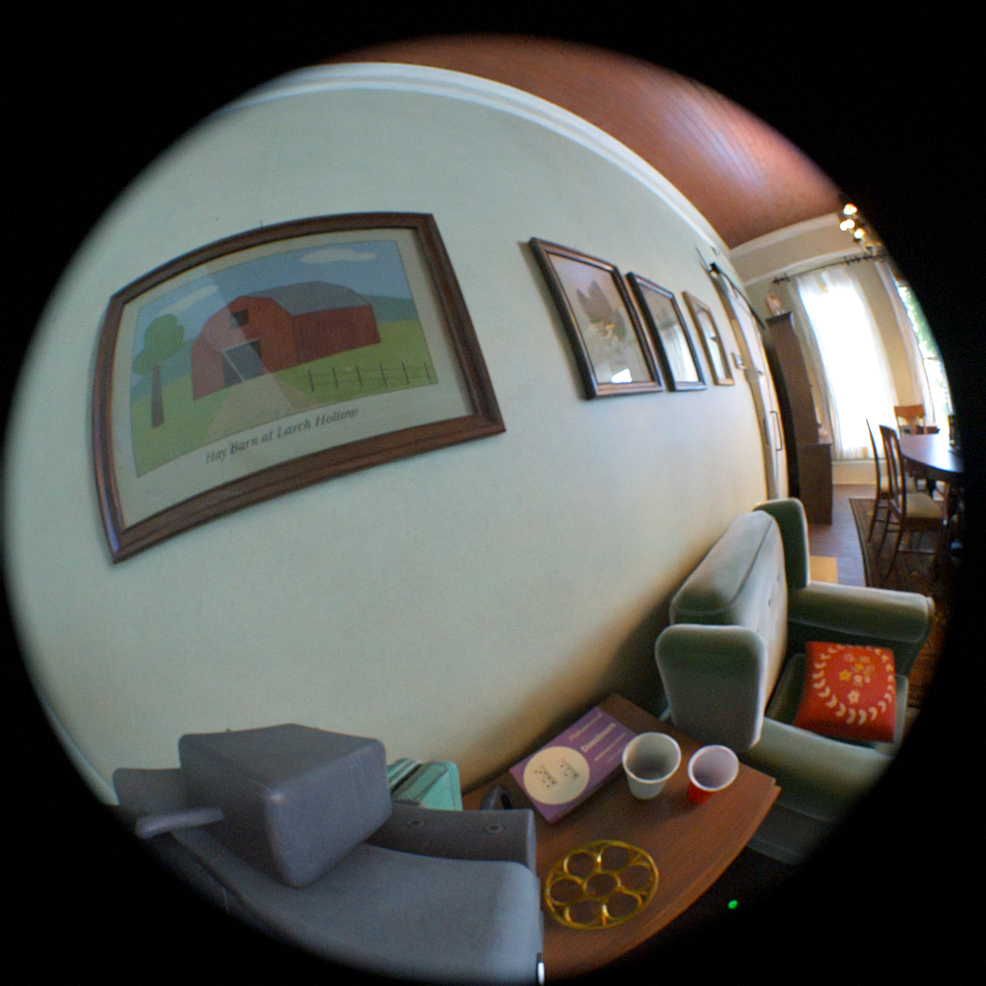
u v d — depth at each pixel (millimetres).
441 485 337
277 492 239
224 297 194
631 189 679
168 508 185
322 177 214
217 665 213
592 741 336
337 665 281
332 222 233
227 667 219
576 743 343
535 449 398
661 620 585
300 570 266
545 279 405
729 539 537
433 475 332
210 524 220
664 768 242
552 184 435
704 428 688
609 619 487
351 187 242
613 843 168
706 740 316
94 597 121
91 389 106
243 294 206
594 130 582
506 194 371
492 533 369
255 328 222
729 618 362
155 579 182
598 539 462
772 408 1213
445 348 327
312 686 266
